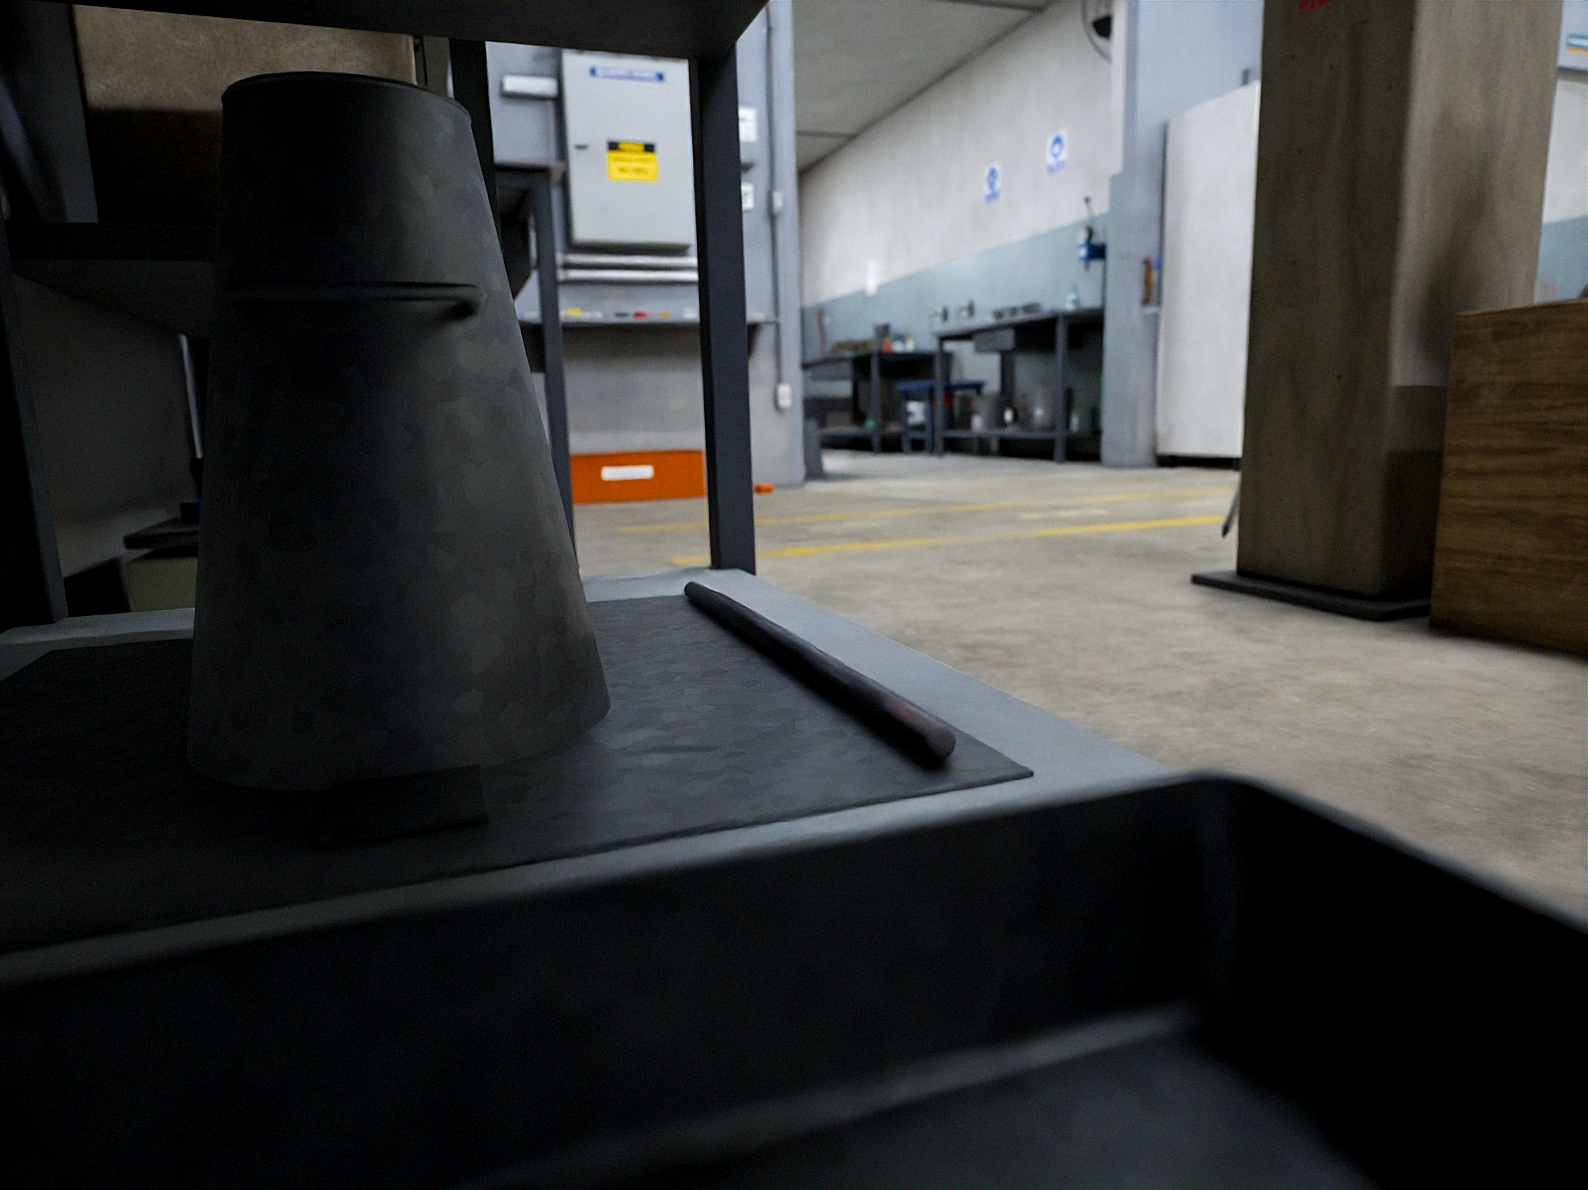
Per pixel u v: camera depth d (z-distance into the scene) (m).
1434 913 0.206
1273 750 0.972
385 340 0.431
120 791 0.433
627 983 0.210
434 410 0.441
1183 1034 0.247
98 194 0.954
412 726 0.433
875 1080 0.228
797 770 0.434
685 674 0.601
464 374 0.451
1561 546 1.290
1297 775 0.906
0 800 0.426
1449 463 1.422
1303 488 1.678
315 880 0.342
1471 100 1.474
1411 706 1.097
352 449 0.427
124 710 0.560
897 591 1.893
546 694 0.473
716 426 1.007
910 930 0.231
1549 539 1.303
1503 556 1.362
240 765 0.436
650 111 4.053
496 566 0.457
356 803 0.400
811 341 10.968
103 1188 0.179
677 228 4.162
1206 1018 0.252
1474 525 1.396
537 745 0.467
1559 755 0.936
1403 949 0.212
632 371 4.319
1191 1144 0.210
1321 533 1.652
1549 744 0.966
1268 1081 0.229
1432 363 1.531
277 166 0.424
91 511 1.174
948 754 0.439
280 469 0.426
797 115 8.738
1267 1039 0.242
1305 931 0.236
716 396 1.002
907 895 0.231
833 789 0.410
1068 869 0.245
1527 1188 0.187
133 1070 0.180
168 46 0.952
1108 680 1.237
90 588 1.147
